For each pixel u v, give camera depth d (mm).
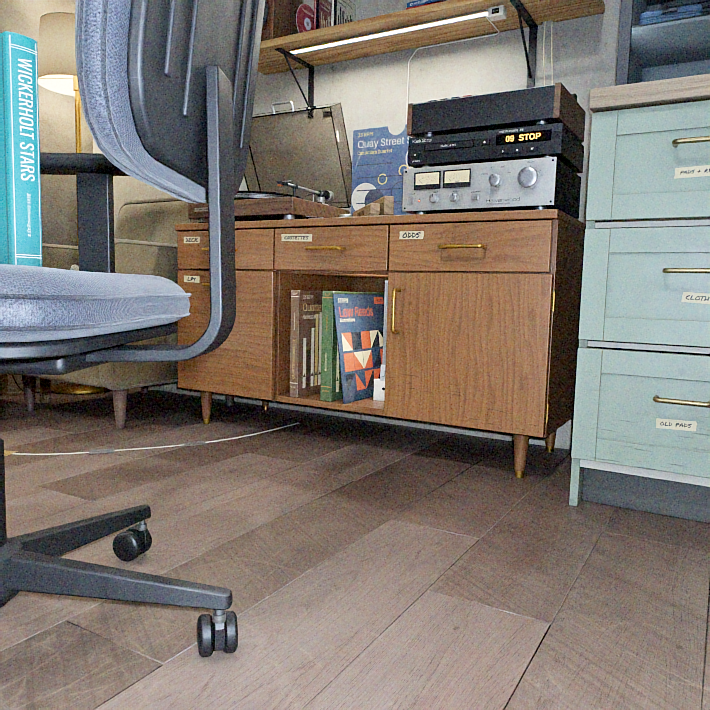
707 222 1235
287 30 2187
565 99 1524
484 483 1553
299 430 2081
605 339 1327
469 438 2031
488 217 1536
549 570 1071
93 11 506
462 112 1610
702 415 1251
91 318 600
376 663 791
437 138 1648
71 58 2489
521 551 1148
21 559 773
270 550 1122
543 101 1506
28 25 2611
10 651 795
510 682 759
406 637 852
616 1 1777
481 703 719
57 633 839
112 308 635
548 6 1760
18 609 897
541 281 1484
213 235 702
